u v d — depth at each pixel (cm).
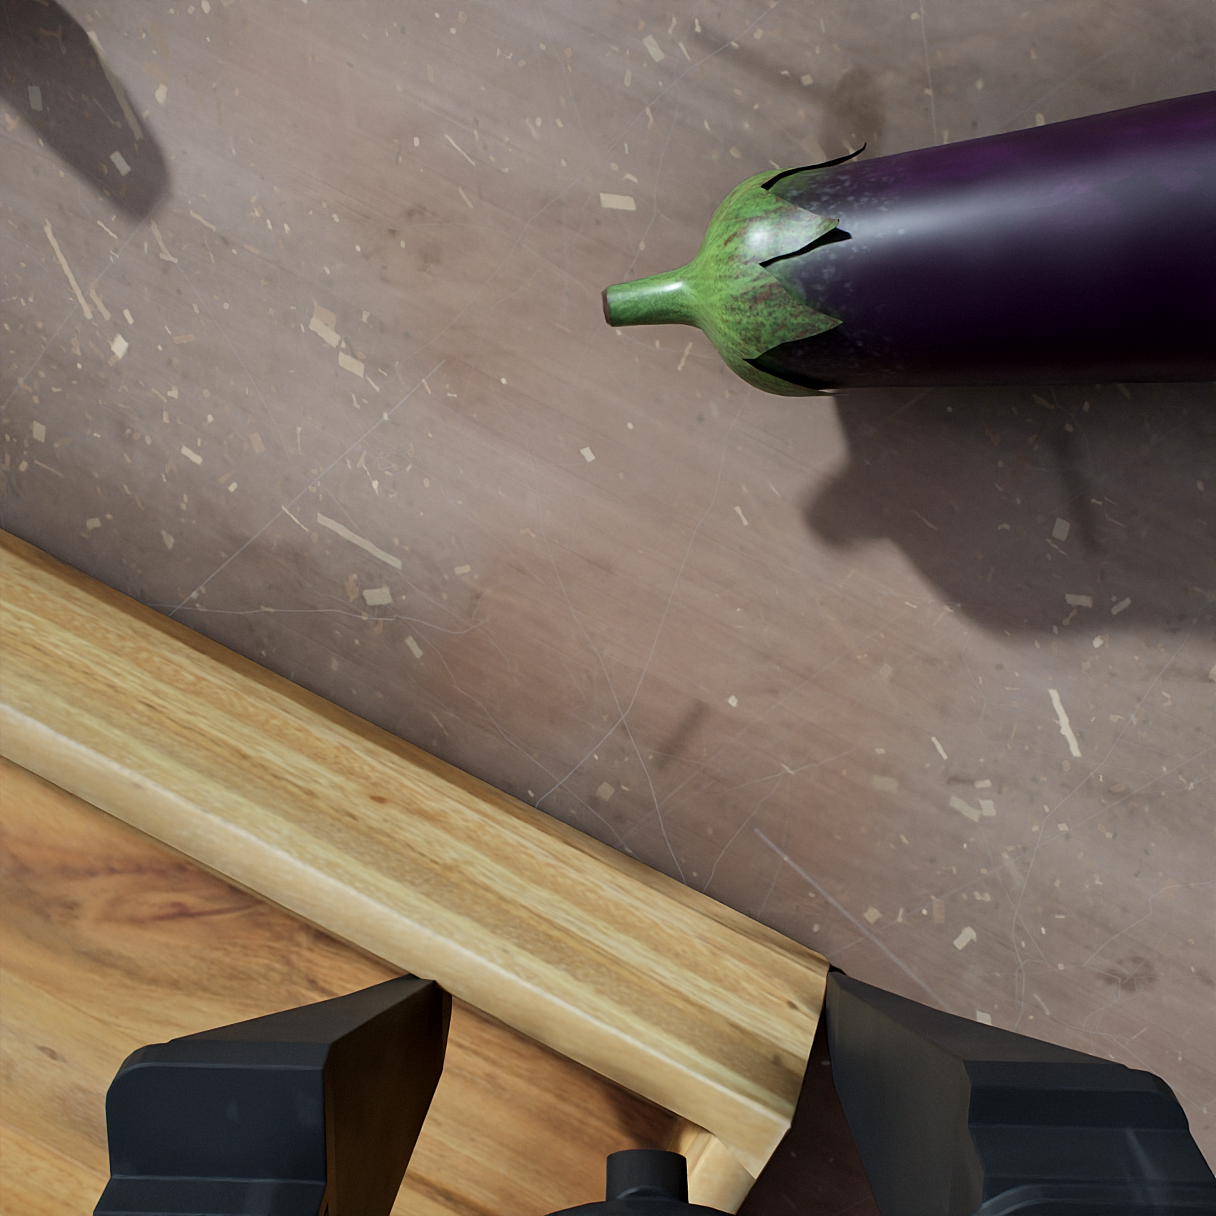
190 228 29.0
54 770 27.8
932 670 28.4
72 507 32.0
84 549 32.3
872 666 28.7
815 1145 32.9
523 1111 33.2
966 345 22.3
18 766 33.4
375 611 31.0
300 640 31.7
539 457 28.9
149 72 28.1
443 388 28.9
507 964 27.0
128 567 32.1
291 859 27.2
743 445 27.8
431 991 27.0
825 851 30.3
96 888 34.1
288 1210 21.2
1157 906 28.9
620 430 28.3
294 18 27.1
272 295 29.1
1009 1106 21.3
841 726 29.3
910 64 24.8
